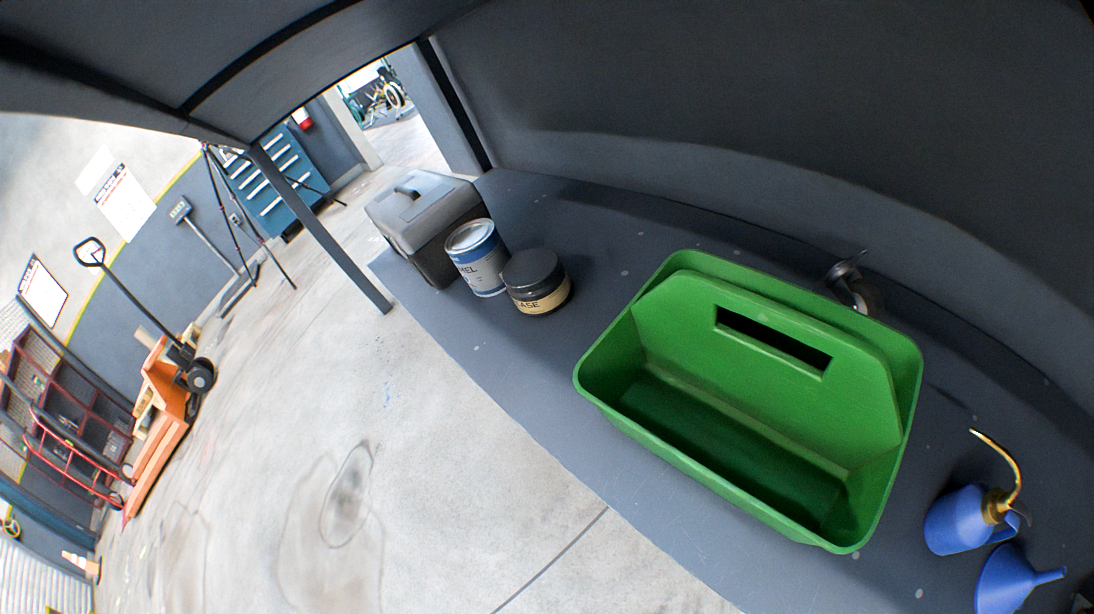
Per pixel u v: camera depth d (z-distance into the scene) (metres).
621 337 0.434
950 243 0.284
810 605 0.226
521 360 0.587
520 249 0.790
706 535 0.329
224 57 0.128
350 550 0.647
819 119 0.364
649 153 0.700
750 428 0.383
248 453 1.000
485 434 0.742
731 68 0.413
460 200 0.711
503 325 0.654
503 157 1.155
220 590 0.635
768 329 0.426
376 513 0.695
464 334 0.676
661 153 0.675
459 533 0.612
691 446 0.400
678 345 0.403
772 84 0.383
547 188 0.938
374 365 1.025
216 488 0.949
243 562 0.692
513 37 0.667
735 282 0.424
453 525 0.627
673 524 0.352
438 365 0.924
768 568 0.276
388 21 0.364
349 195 2.610
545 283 0.580
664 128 0.617
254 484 0.887
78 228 1.155
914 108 0.223
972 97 0.133
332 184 2.910
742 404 0.386
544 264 0.595
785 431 0.350
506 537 0.582
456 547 0.595
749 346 0.305
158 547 0.848
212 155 1.399
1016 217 0.152
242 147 0.511
